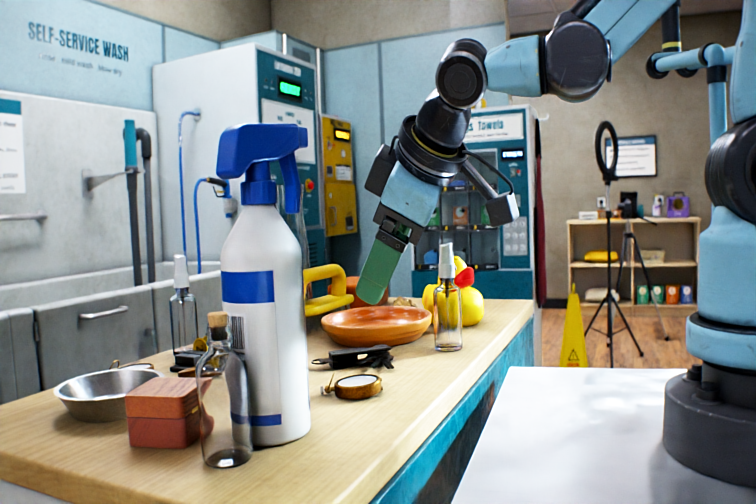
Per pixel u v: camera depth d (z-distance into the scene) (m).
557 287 6.396
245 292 0.453
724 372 0.447
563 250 6.341
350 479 0.402
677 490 0.414
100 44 2.699
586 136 6.149
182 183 2.798
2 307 2.162
